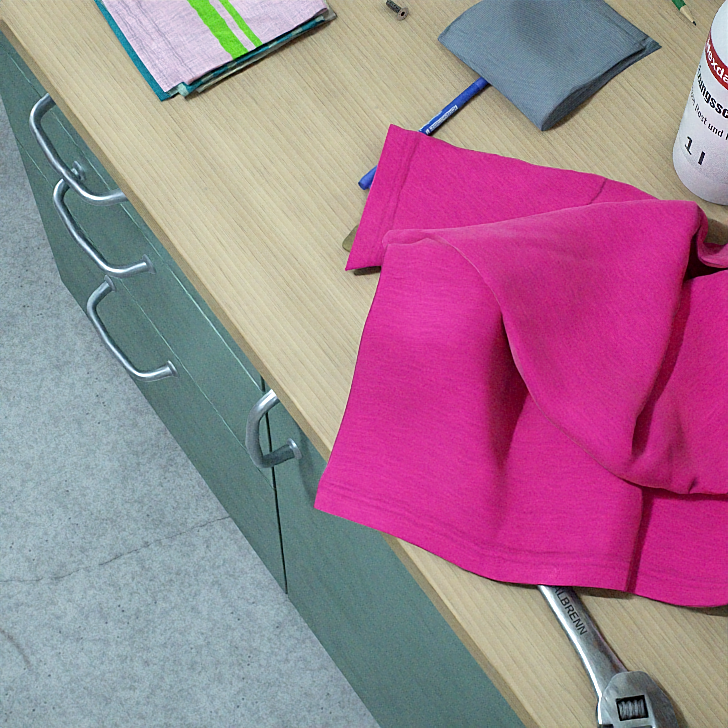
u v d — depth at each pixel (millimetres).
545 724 1100
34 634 2002
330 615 1729
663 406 1166
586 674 1115
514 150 1304
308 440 1360
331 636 1797
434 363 1135
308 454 1390
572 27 1353
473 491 1139
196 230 1270
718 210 1280
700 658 1120
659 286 1195
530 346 1147
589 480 1150
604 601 1138
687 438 1172
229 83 1333
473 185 1284
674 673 1115
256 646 1996
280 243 1266
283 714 1959
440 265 1158
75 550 2051
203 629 2006
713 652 1122
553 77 1309
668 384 1183
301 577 1757
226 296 1245
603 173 1295
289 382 1212
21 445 2114
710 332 1211
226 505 1935
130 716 1957
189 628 2006
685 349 1200
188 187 1288
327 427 1196
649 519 1160
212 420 1703
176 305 1534
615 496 1144
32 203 2277
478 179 1287
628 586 1140
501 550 1142
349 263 1241
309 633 2004
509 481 1150
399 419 1163
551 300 1168
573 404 1146
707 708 1105
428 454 1158
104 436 2120
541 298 1163
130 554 2048
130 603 2020
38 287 2218
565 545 1138
